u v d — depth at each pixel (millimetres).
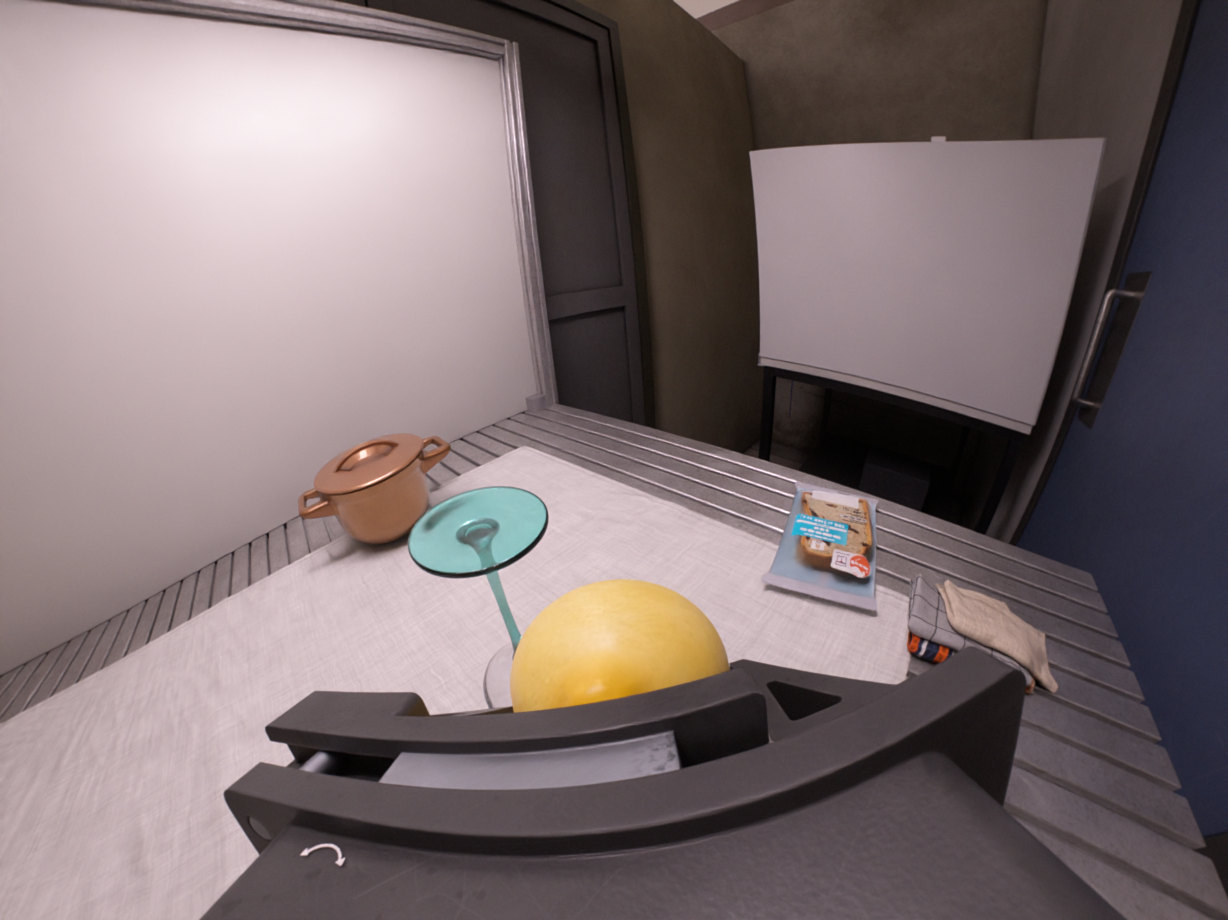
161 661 307
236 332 476
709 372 1876
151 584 423
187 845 143
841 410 2106
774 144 1589
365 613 429
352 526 505
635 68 965
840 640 334
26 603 253
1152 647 205
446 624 416
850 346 965
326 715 50
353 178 525
